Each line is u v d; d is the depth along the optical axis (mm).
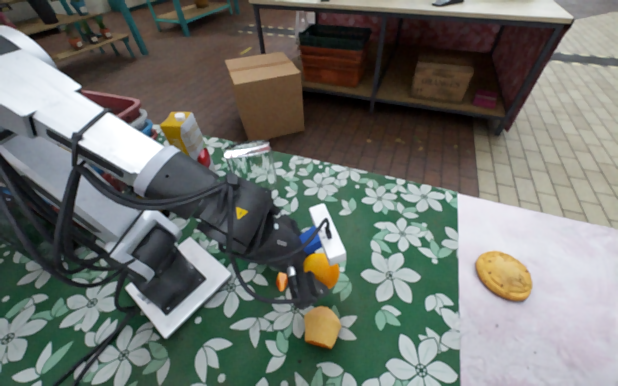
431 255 561
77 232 295
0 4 2804
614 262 544
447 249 570
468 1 1933
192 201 241
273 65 2062
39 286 527
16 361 436
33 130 229
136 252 394
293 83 1990
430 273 532
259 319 476
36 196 251
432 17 1818
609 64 3242
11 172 232
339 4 1943
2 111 206
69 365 431
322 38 2245
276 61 2122
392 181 722
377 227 614
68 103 226
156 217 419
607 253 559
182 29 4271
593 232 596
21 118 206
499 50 2920
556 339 447
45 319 482
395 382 407
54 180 298
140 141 249
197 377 416
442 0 1852
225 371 421
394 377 412
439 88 2197
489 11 1714
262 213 283
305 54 2408
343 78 2453
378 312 481
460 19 1772
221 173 757
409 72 2711
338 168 764
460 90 2157
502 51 2773
